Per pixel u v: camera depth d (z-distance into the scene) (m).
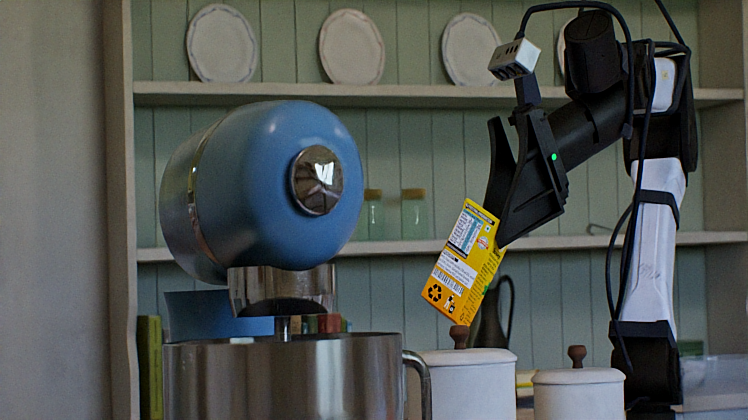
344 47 3.846
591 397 1.624
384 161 3.894
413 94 3.704
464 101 3.854
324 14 3.845
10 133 3.552
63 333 3.581
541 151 1.608
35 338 3.556
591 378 1.623
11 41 3.561
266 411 1.098
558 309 4.074
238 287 1.171
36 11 3.586
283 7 3.803
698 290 4.247
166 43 3.684
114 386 3.573
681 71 1.904
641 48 1.742
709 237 4.019
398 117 3.915
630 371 1.820
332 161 1.115
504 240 1.617
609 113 1.662
